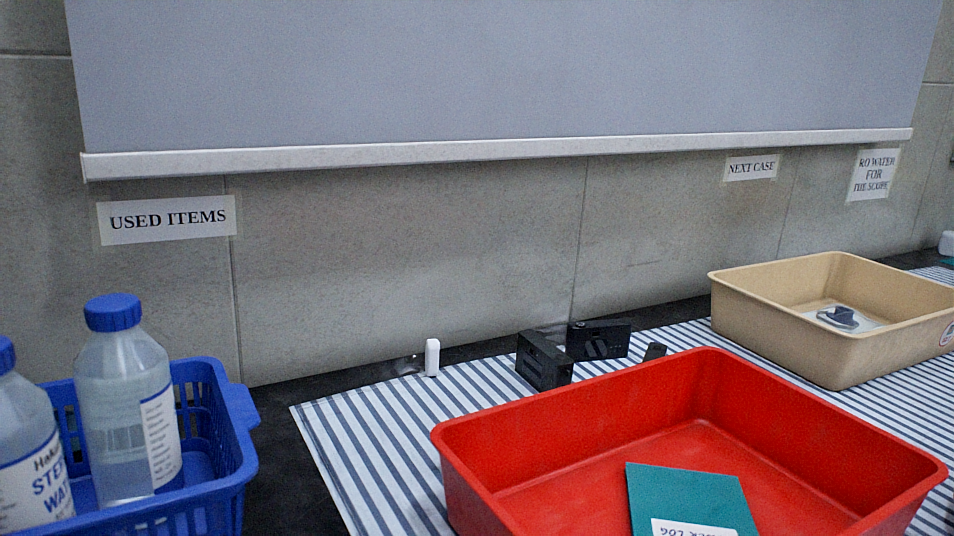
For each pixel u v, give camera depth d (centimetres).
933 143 166.8
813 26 119.6
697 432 87.3
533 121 95.7
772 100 120.6
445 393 94.2
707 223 132.0
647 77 103.7
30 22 67.3
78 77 66.1
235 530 59.6
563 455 77.7
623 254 122.8
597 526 69.2
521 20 89.2
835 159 147.1
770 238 144.5
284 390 92.9
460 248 103.9
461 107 89.1
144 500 53.0
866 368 101.1
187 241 82.6
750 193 135.8
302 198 88.3
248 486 73.0
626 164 115.7
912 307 123.3
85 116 67.5
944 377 106.9
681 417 88.5
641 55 101.7
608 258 121.1
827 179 148.1
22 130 70.0
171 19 68.5
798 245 150.9
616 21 97.2
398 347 104.2
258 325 91.1
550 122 97.2
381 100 83.1
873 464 70.9
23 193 72.0
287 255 89.9
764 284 126.0
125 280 80.4
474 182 101.1
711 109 113.3
